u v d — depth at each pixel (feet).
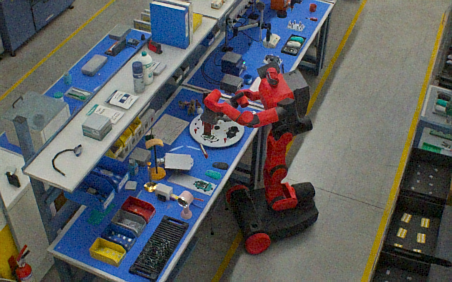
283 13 18.441
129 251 11.806
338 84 20.786
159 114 14.924
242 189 15.929
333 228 16.051
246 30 17.851
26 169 10.267
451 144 14.316
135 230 12.186
